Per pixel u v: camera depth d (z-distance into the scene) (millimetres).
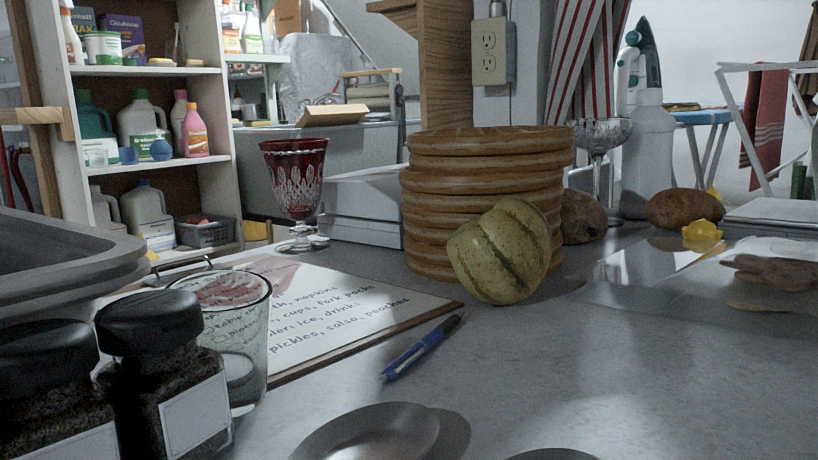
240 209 2508
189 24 2454
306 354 436
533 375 401
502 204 517
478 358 430
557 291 570
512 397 373
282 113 6014
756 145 1730
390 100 2679
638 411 350
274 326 495
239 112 6590
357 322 496
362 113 2492
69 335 260
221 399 314
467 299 558
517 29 1070
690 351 428
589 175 1816
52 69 1996
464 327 490
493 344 454
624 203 875
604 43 1031
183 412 295
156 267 649
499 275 499
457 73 1115
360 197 759
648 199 853
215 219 2586
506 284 501
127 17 2276
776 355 416
